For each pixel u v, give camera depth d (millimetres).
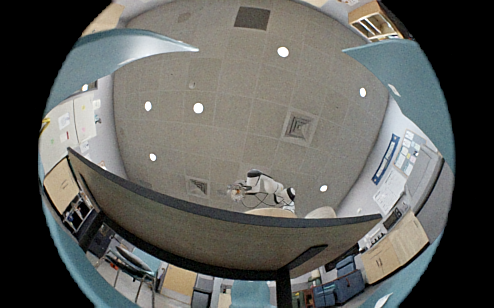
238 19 1135
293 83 1694
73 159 203
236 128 2129
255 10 1012
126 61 116
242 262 386
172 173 2683
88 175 231
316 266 499
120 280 658
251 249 308
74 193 631
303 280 2600
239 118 2041
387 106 1473
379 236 1285
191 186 2873
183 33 1212
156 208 240
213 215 239
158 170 2668
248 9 1000
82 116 665
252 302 657
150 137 2236
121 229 396
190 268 396
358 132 1969
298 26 1120
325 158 2327
